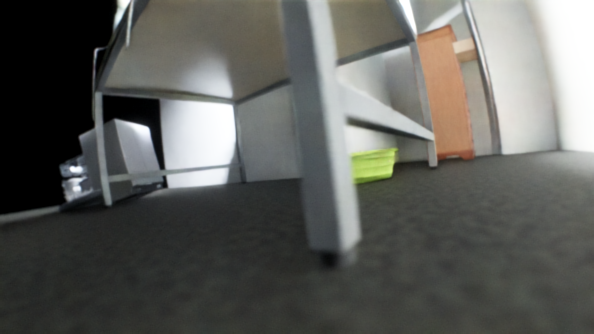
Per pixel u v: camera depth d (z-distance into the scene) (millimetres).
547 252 177
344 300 181
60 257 306
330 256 246
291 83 245
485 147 2168
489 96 2074
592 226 192
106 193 1214
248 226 483
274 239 376
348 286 203
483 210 363
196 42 1024
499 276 165
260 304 186
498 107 1890
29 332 106
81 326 133
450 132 1894
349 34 1180
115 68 1031
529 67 1650
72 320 138
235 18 898
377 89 2821
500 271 172
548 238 203
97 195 1357
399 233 329
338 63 1514
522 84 1720
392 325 140
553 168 670
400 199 575
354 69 2235
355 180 1056
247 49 1212
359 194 743
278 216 554
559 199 323
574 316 92
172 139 3537
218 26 931
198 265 283
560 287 123
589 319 83
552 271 145
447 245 255
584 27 824
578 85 1087
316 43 222
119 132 1381
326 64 235
